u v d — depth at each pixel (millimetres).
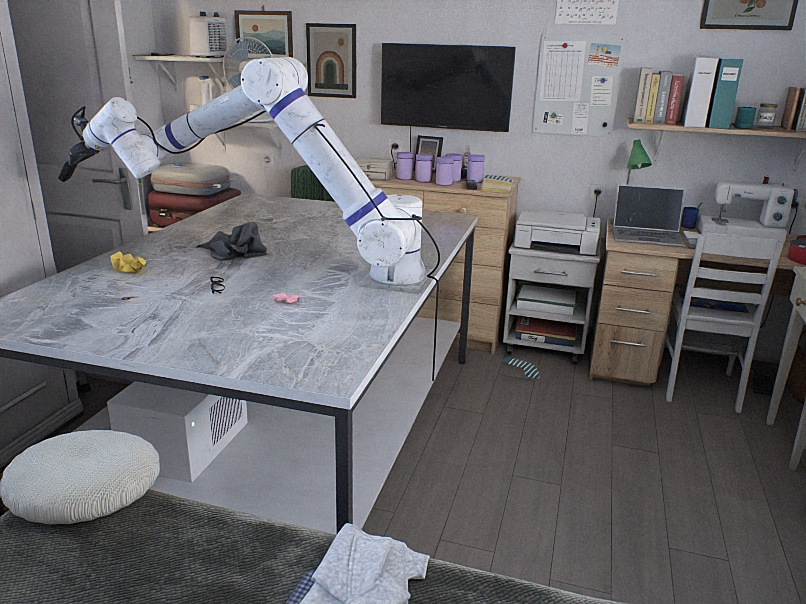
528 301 3577
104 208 2930
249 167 4213
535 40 3455
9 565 1377
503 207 3353
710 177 3438
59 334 1908
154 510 1539
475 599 1318
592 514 2463
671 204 3330
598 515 2459
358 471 2301
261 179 4218
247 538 1463
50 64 2756
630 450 2854
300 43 3832
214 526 1494
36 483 1476
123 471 1540
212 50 3821
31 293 2196
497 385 3361
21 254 2587
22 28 2735
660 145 3455
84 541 1446
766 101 3243
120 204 2897
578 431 2983
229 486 2209
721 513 2485
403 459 2756
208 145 4245
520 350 3743
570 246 3424
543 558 2249
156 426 2174
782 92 3210
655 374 3310
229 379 1693
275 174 4176
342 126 3933
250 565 1391
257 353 1824
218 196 4009
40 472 1508
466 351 3716
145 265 2481
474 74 3519
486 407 3158
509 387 3344
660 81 3170
